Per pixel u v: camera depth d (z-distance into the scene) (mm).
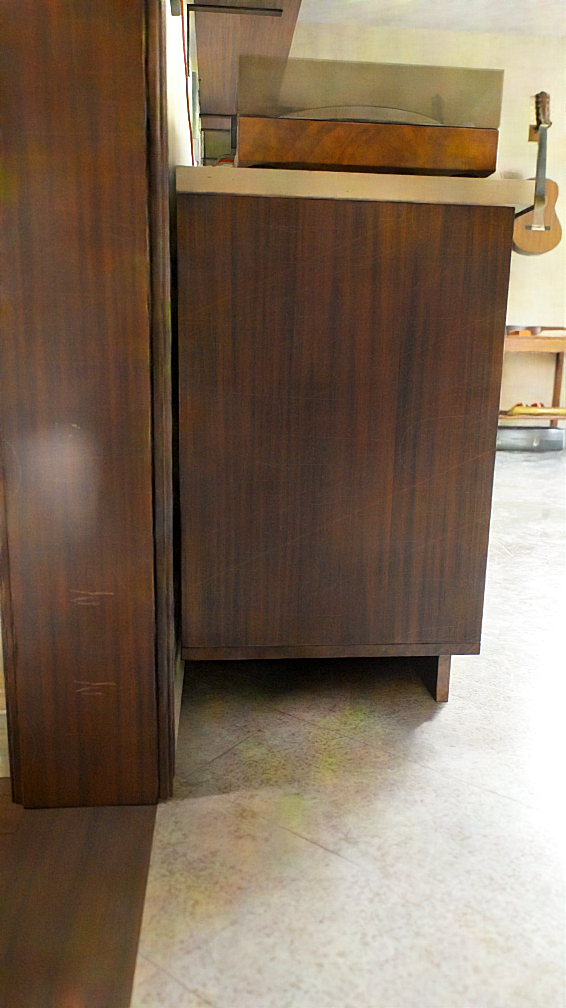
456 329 951
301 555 994
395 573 1011
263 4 1602
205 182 878
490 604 1520
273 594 1002
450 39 4252
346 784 855
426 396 965
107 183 675
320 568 1000
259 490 970
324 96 4253
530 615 1456
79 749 787
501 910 660
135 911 651
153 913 649
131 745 791
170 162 1034
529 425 4767
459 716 1027
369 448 972
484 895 679
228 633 1007
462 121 4349
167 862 716
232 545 982
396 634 1030
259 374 939
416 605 1024
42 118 659
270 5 1606
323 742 949
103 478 730
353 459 973
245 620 1006
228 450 956
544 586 1653
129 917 644
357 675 1158
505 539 2104
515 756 924
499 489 2980
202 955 604
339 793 837
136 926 634
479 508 1003
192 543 977
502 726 1001
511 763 907
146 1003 558
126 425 721
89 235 683
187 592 990
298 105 4250
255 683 1122
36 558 740
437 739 963
